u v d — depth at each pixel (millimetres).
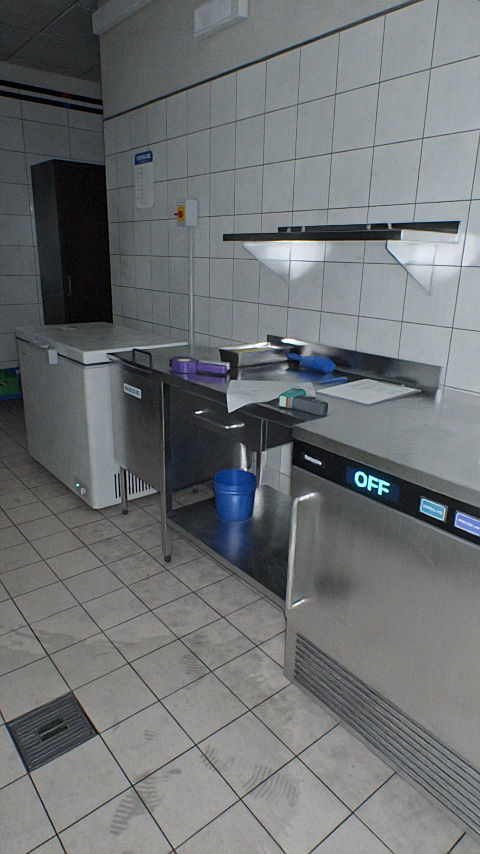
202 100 2608
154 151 3004
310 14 2039
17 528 2671
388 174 1897
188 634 1954
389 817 1331
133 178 3227
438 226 1779
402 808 1354
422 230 1669
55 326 3364
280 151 2274
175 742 1522
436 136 1741
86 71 4489
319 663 1510
